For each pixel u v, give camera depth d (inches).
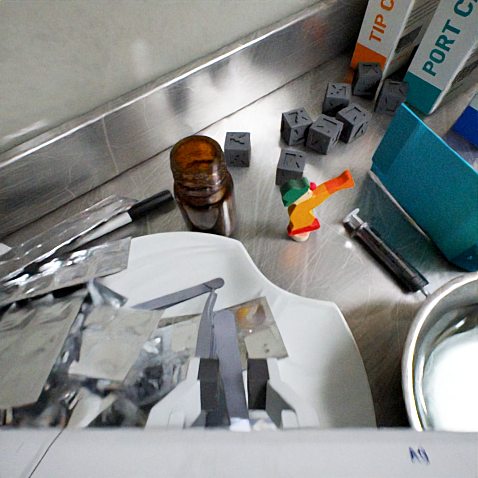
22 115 9.26
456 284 7.17
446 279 9.71
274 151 12.61
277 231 10.84
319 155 12.39
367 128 12.95
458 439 3.90
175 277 9.77
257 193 11.66
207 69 11.31
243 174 12.13
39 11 7.78
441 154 8.59
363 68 13.38
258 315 8.14
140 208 11.01
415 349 8.26
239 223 11.07
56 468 3.49
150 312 7.43
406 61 14.57
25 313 7.42
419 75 12.45
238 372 5.65
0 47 7.82
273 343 7.39
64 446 3.73
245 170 12.22
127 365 6.09
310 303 8.46
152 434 3.93
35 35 8.07
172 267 9.84
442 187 9.00
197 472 3.46
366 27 13.13
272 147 12.72
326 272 10.02
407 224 10.71
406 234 10.53
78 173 11.18
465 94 13.62
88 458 3.60
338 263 10.15
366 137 12.72
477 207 8.22
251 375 5.40
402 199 10.75
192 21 10.32
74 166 10.87
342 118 12.04
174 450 3.70
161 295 9.60
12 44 7.92
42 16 7.88
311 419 4.49
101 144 10.89
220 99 12.74
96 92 10.09
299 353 8.46
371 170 11.74
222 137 13.14
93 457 3.61
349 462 3.59
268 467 3.53
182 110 11.97
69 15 8.20
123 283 9.72
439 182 9.03
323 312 8.43
